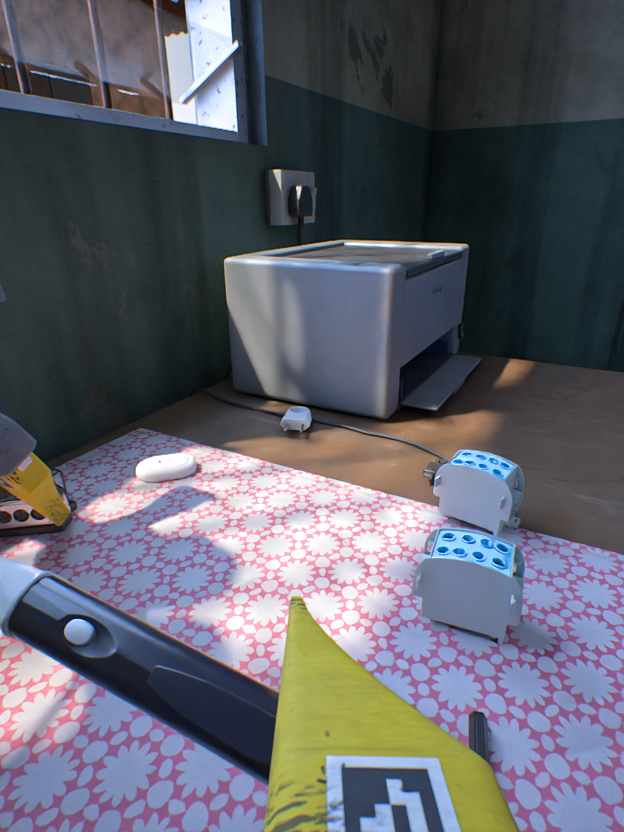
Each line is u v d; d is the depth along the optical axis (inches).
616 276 57.90
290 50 34.77
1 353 21.44
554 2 52.35
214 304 32.67
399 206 56.77
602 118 53.72
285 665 4.51
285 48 34.26
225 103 32.97
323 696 3.95
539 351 64.48
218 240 31.92
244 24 32.05
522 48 54.81
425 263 26.24
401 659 12.53
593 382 31.20
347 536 17.08
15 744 10.69
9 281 21.19
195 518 18.08
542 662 12.46
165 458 21.14
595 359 61.81
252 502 19.01
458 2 56.04
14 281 21.37
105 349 25.94
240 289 26.73
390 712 3.77
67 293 23.56
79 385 25.00
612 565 15.74
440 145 61.61
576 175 56.42
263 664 12.43
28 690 11.84
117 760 10.36
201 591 14.73
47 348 23.19
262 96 33.33
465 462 17.14
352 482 20.38
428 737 3.50
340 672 4.31
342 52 40.59
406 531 17.33
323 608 14.11
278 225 37.23
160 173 27.02
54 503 16.25
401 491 19.75
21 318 21.91
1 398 21.79
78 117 23.80
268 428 25.17
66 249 23.13
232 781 9.96
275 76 33.85
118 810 9.54
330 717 3.69
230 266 26.52
